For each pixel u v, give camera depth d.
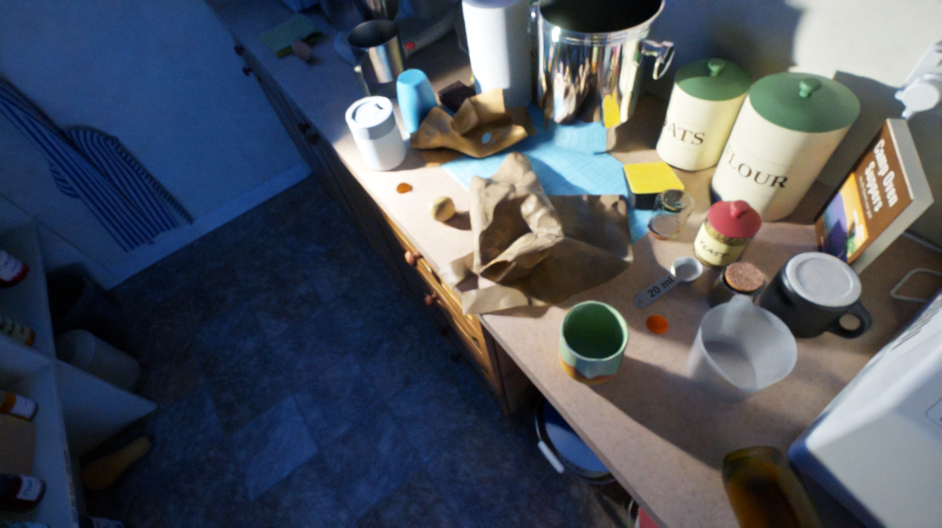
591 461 1.138
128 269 2.069
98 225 1.890
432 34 1.179
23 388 1.287
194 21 1.654
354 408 1.586
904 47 0.586
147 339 1.876
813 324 0.593
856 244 0.598
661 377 0.623
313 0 1.397
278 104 1.729
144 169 1.862
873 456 0.417
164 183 1.943
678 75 0.751
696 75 0.735
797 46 0.688
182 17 1.626
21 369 1.293
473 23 0.843
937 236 0.676
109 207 1.801
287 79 1.201
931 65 0.552
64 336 1.625
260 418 1.612
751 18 0.720
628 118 0.824
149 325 1.917
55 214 1.772
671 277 0.692
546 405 1.235
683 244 0.741
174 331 1.881
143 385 1.753
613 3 0.815
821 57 0.670
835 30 0.637
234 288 1.970
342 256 1.991
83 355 1.566
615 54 0.706
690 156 0.802
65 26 1.460
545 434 1.451
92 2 1.463
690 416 0.589
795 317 0.598
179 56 1.693
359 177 0.955
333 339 1.757
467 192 0.875
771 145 0.635
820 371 0.600
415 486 1.415
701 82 0.724
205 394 1.695
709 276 0.702
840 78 0.665
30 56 1.455
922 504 0.401
